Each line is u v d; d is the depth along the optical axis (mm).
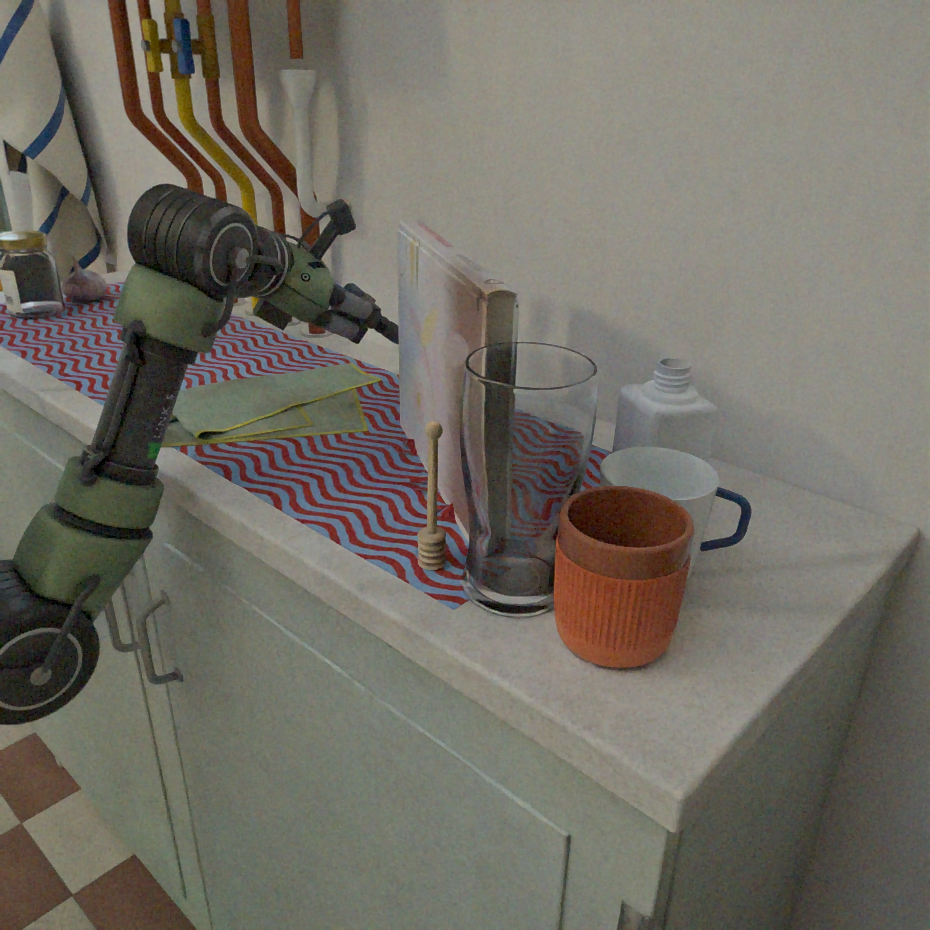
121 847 1400
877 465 664
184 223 609
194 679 848
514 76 781
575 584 476
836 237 630
